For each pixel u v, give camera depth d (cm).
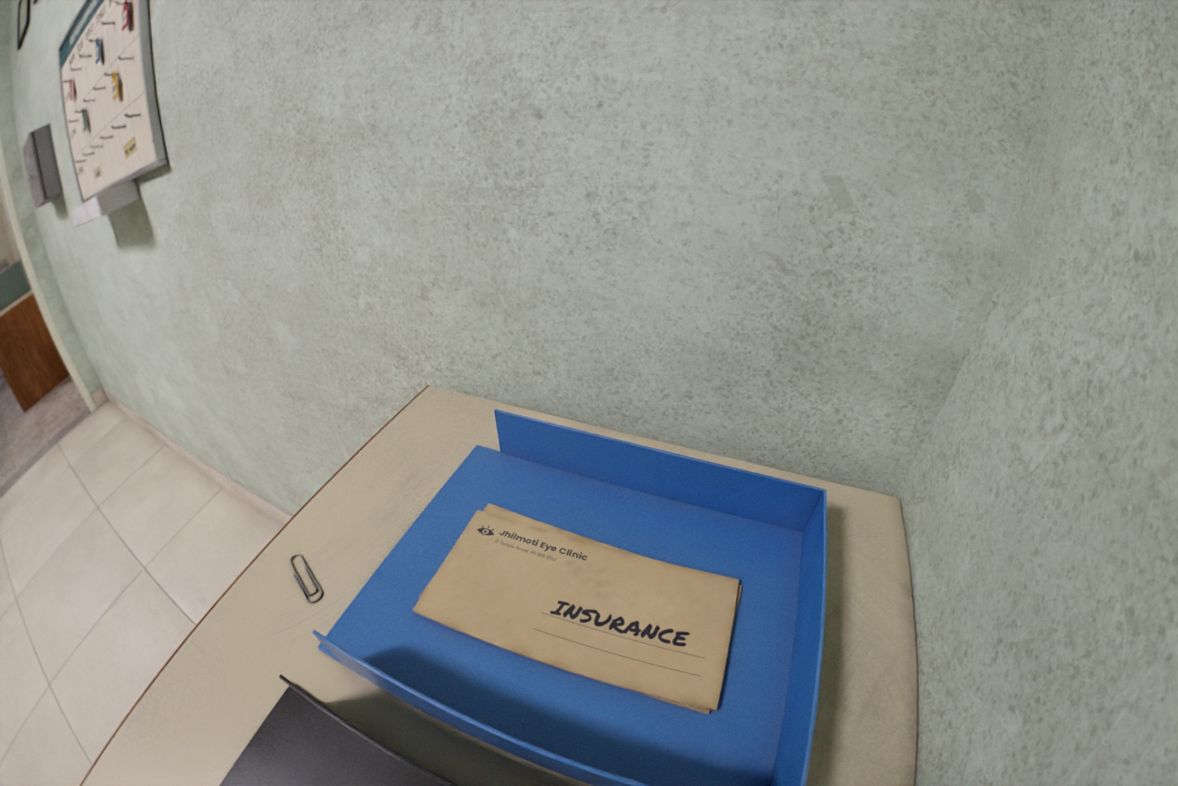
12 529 101.9
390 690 25.7
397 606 32.3
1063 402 18.5
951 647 24.1
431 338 54.8
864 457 42.8
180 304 77.5
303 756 22.0
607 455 41.1
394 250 48.7
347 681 27.3
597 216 38.7
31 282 119.2
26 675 60.0
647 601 32.7
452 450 47.2
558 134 35.1
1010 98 19.5
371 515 39.9
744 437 47.0
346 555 36.2
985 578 23.0
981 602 22.5
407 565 35.4
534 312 47.2
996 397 26.8
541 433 42.5
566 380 51.2
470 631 30.5
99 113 49.9
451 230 44.6
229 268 62.7
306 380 72.0
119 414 172.8
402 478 43.8
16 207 96.3
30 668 62.7
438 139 38.7
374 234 48.2
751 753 23.7
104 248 82.5
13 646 64.6
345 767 22.0
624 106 31.9
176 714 22.0
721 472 37.5
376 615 31.5
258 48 36.4
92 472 137.8
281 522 126.8
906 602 31.9
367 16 31.9
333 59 35.7
